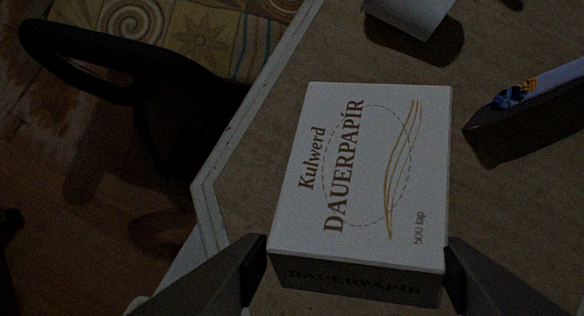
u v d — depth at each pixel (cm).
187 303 11.0
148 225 121.0
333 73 45.0
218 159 43.7
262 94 45.0
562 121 43.1
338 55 45.4
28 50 66.7
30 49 65.9
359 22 46.2
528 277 40.0
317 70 45.1
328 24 46.2
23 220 122.4
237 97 65.2
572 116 43.2
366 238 16.1
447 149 17.7
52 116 129.0
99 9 79.0
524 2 46.1
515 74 44.4
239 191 42.6
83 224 121.6
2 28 136.1
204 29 77.4
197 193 47.4
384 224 16.3
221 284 12.2
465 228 41.2
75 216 122.2
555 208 41.3
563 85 38.6
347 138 18.6
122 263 118.9
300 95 44.6
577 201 41.4
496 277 12.5
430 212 16.3
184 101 128.8
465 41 45.3
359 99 19.7
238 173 43.0
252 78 76.4
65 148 126.7
